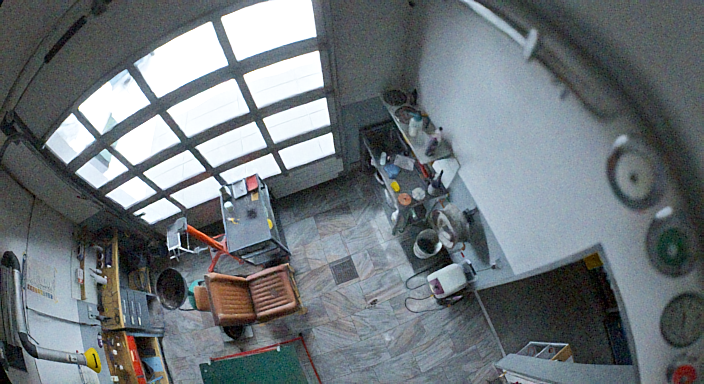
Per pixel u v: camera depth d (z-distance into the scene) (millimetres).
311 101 2225
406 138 2169
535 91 1055
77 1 431
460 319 2675
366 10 1669
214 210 2996
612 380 716
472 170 1910
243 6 1235
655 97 147
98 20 683
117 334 1608
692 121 280
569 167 999
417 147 2115
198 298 1674
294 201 3429
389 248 3126
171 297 1771
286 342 2397
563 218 1119
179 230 2108
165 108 1537
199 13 1148
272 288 2422
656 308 483
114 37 871
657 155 170
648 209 564
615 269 780
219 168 2416
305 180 3317
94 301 1634
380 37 1946
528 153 1268
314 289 2876
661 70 357
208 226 3226
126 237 2575
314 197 3459
